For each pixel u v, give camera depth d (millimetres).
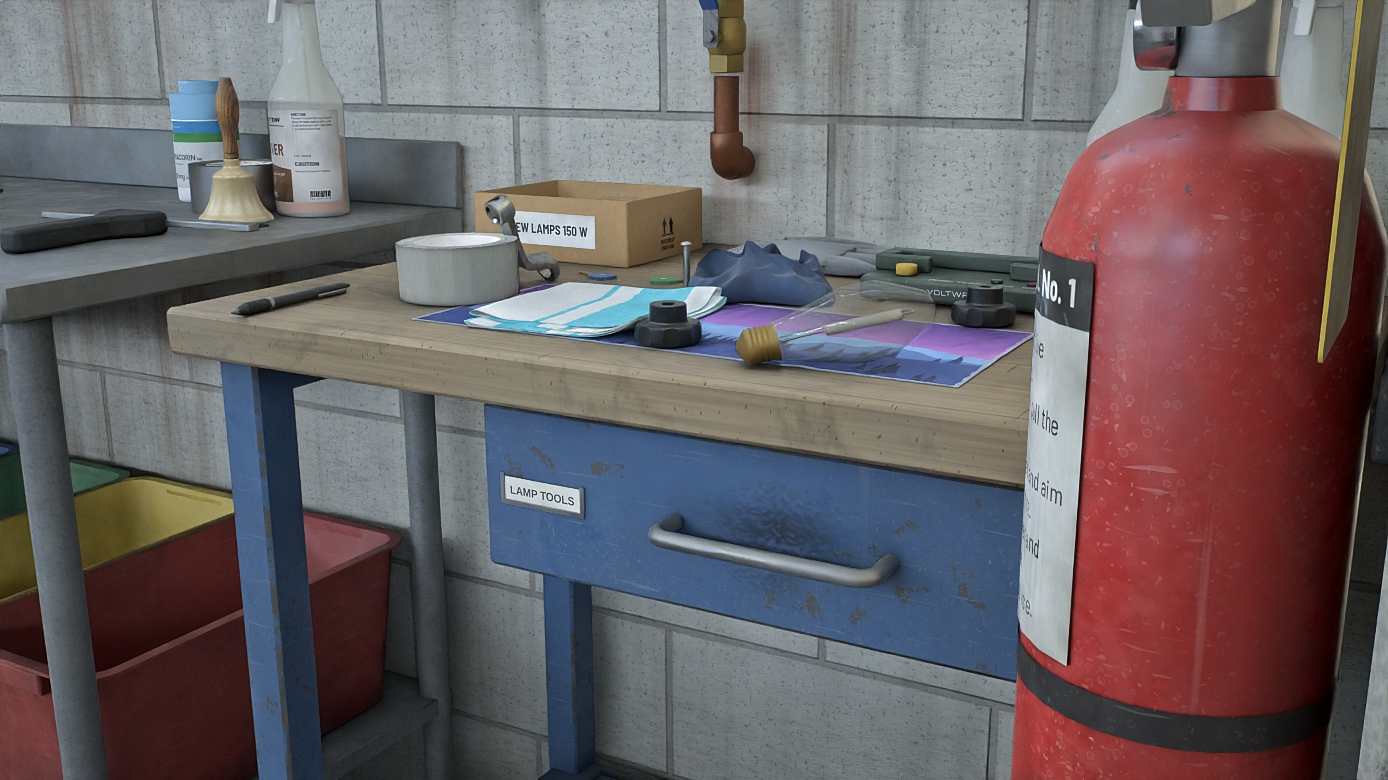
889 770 1536
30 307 1170
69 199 1767
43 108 2027
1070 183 534
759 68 1428
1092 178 517
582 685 1659
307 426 1891
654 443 945
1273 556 504
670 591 966
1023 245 1328
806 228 1441
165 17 1856
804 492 893
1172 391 495
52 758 1426
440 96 1648
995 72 1305
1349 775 1281
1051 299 533
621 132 1530
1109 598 526
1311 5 1044
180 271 1302
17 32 2020
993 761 1467
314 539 1808
